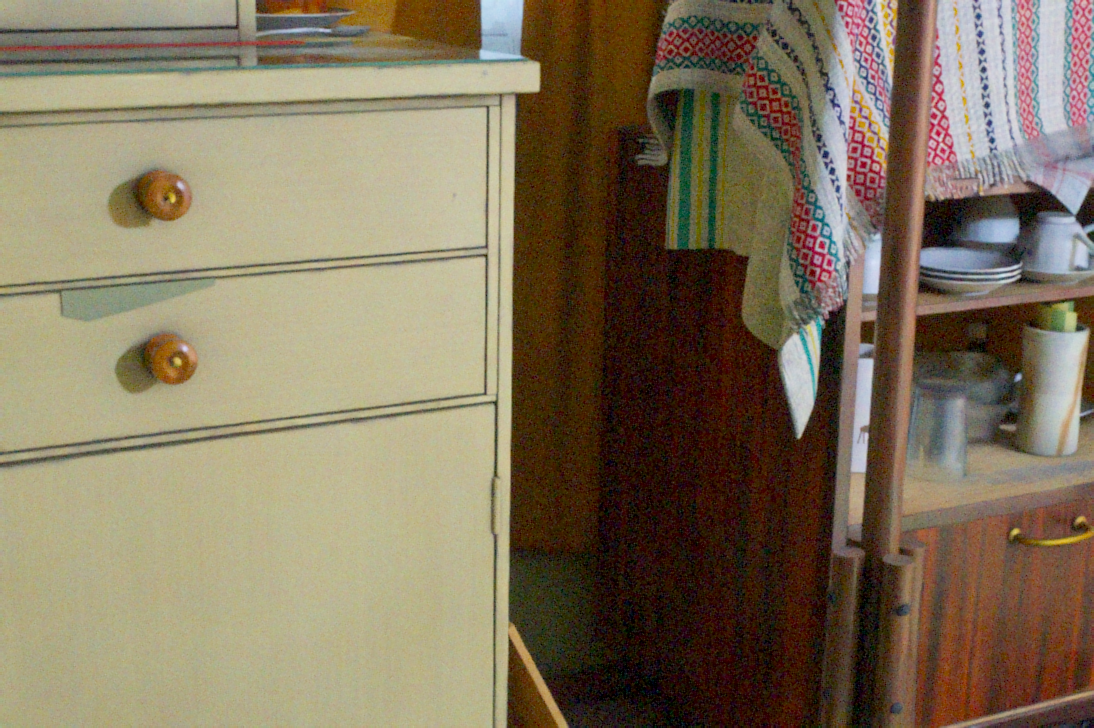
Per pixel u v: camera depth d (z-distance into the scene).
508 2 1.934
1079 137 1.732
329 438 1.418
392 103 1.377
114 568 1.359
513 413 2.065
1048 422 1.865
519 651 1.559
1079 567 1.812
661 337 1.886
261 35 1.624
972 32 1.606
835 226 1.510
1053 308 1.851
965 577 1.740
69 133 1.265
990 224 1.938
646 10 1.945
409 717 1.516
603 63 1.974
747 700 1.808
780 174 1.589
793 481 1.693
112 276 1.306
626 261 1.936
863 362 1.774
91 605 1.358
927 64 1.390
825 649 1.676
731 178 1.730
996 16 1.616
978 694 1.787
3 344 1.279
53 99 1.240
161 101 1.276
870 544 1.495
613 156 1.937
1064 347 1.841
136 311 1.319
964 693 1.778
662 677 1.960
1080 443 1.926
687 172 1.738
